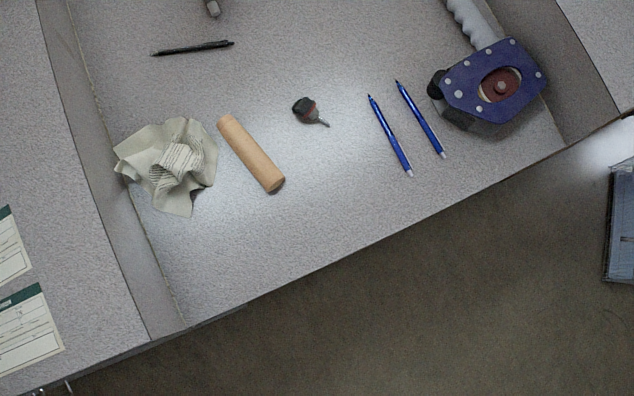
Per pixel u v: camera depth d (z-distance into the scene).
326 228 0.793
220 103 0.821
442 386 1.637
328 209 0.797
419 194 0.801
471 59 0.769
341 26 0.843
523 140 0.816
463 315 1.674
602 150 1.766
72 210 0.612
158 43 0.837
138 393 1.623
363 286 1.688
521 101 0.759
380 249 1.706
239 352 1.651
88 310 0.594
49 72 0.641
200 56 0.833
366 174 0.805
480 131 0.814
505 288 1.688
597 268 1.699
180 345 1.652
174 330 0.701
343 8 0.848
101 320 0.592
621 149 1.768
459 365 1.648
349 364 1.648
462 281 1.692
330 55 0.835
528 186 1.742
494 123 0.755
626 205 1.604
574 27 0.657
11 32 0.651
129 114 0.818
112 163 0.770
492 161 0.811
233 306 0.773
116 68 0.830
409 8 0.850
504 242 1.712
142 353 1.645
